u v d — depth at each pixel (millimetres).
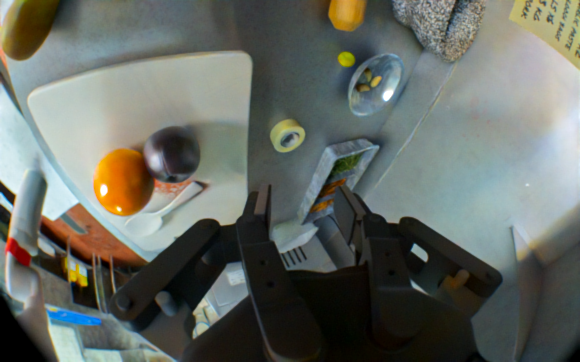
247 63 204
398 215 503
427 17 189
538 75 179
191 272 53
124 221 247
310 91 299
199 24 161
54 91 87
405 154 467
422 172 430
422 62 369
